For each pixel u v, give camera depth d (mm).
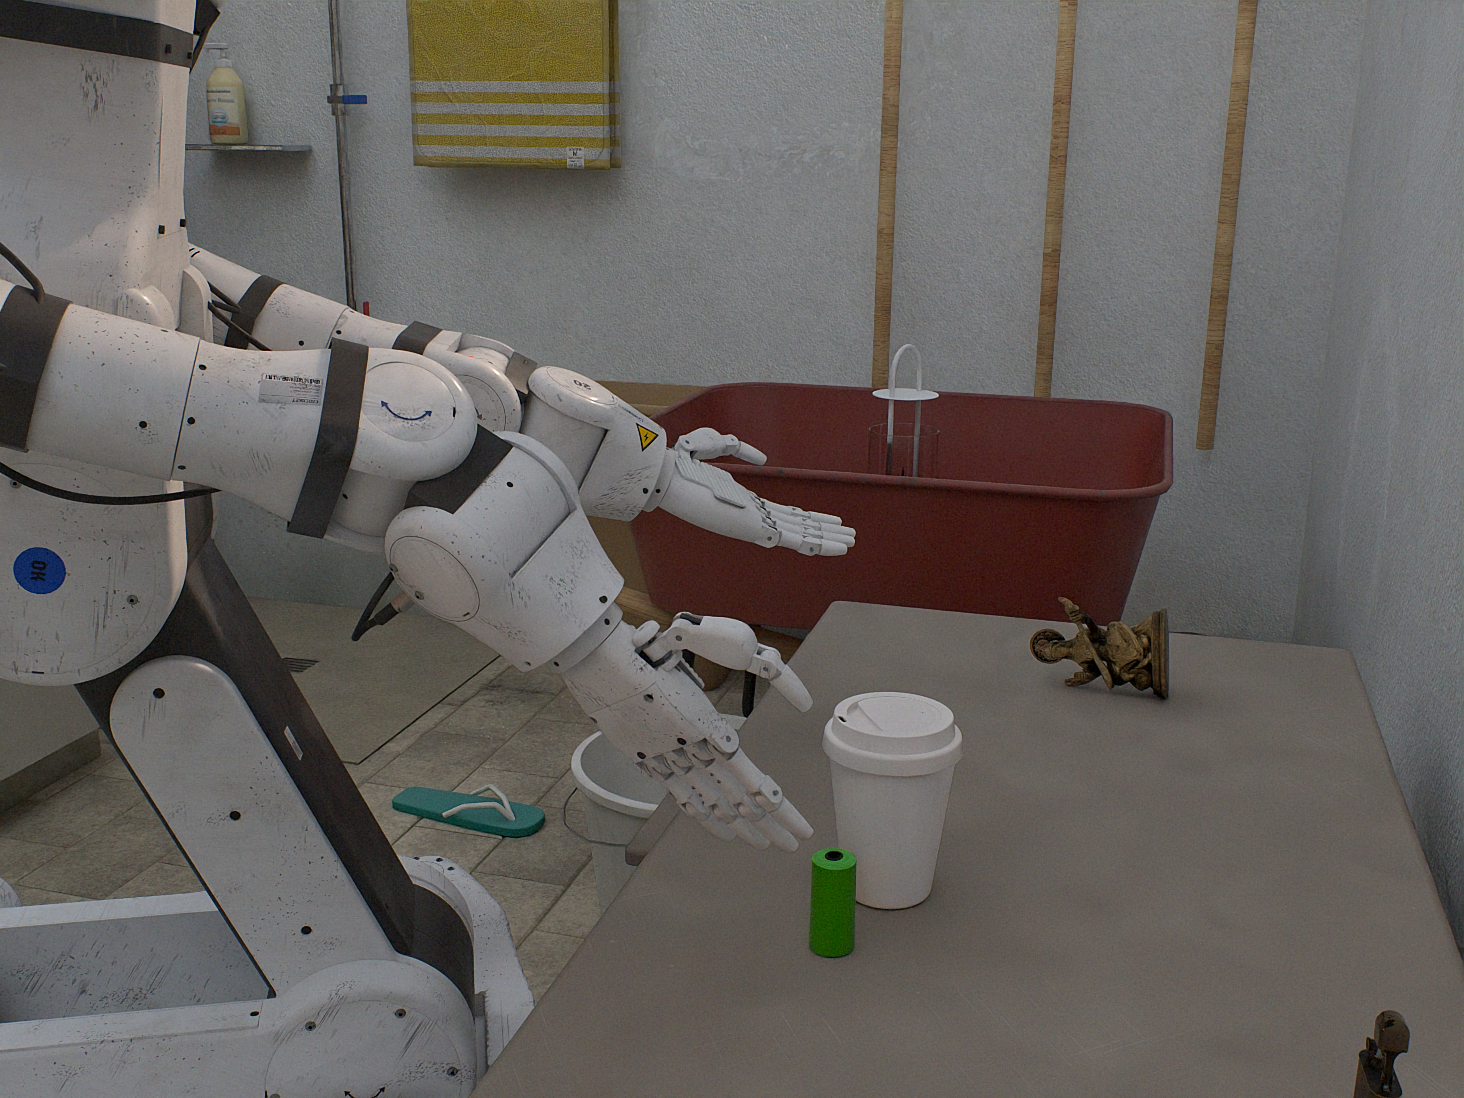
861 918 936
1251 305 2562
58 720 2279
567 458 1095
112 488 876
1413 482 1623
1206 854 1024
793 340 2815
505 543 788
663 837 1044
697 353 2877
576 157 2744
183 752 962
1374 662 1776
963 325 2715
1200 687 1337
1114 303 2627
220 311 1057
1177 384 2632
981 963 886
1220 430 2632
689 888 971
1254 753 1194
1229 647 1444
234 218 3095
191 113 3060
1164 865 1007
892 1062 790
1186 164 2533
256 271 3113
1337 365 2374
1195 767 1166
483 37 2734
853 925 893
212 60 3014
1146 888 976
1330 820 1076
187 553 941
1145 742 1214
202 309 1003
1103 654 1315
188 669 947
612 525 2741
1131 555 1842
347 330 1073
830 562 1913
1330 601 2214
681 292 2854
